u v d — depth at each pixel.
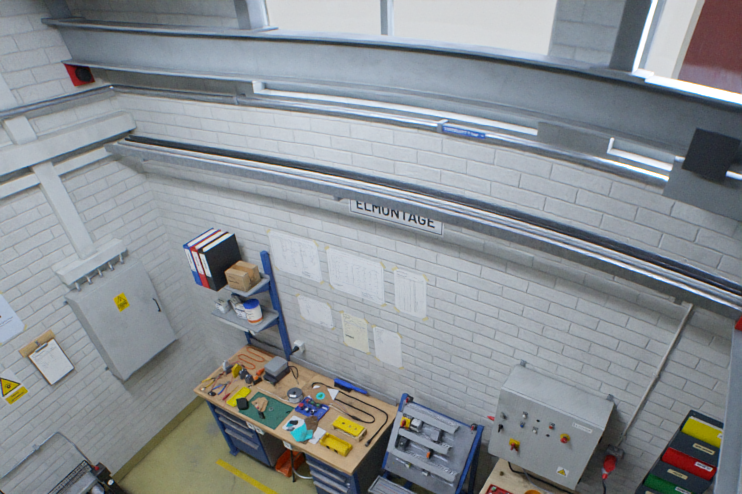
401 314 2.839
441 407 3.306
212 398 3.470
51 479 3.293
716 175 1.274
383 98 1.966
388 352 3.157
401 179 2.156
